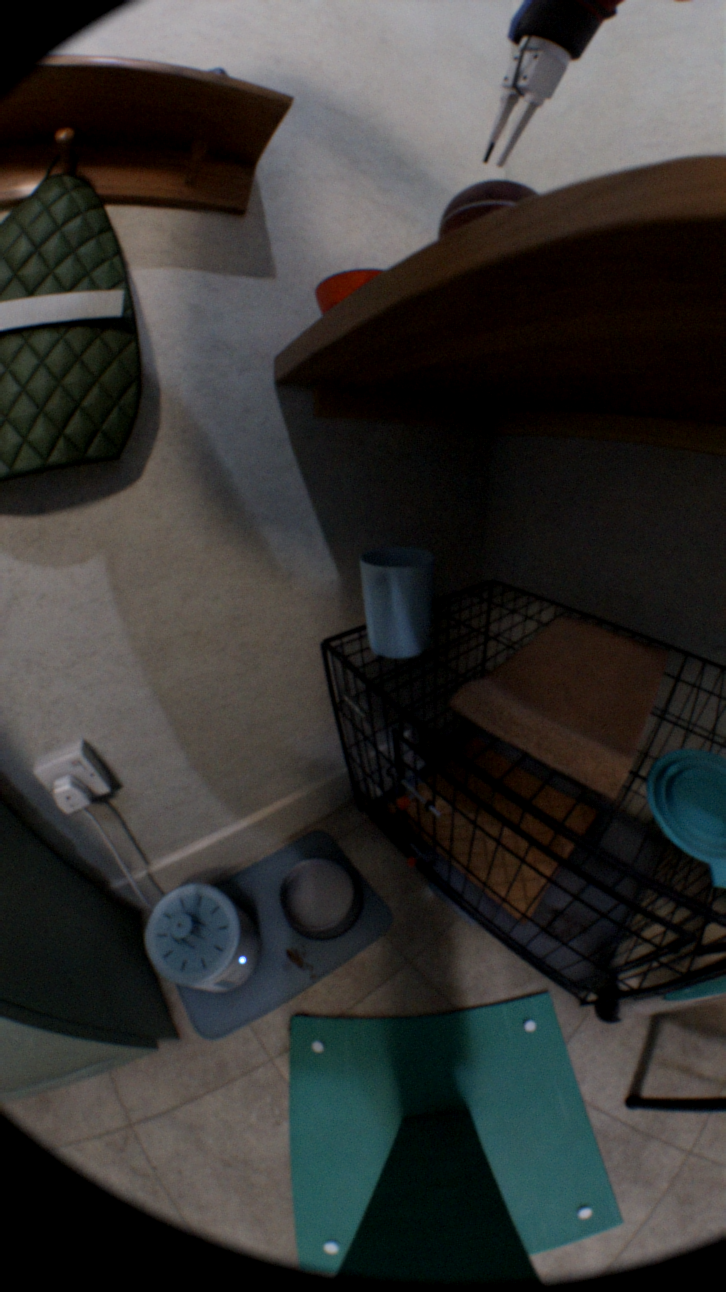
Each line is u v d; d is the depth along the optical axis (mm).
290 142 171
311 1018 263
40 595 211
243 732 479
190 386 279
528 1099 165
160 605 337
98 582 267
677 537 496
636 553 556
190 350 259
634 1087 156
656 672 403
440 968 385
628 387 321
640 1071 179
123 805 324
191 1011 207
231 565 400
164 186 117
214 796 455
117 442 219
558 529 656
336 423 443
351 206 286
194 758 416
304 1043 221
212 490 349
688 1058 175
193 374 275
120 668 308
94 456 201
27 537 186
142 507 288
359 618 601
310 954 373
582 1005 301
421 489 609
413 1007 315
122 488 262
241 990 276
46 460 156
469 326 211
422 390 458
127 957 210
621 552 576
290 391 374
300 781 602
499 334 224
